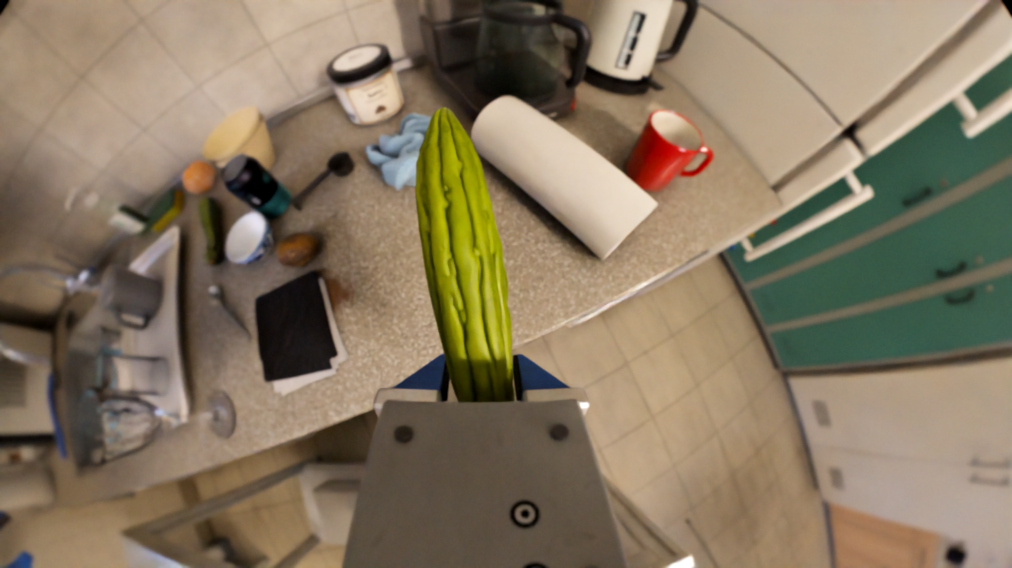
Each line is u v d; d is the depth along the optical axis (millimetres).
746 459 1037
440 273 111
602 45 354
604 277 321
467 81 361
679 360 1182
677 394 1137
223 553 720
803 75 230
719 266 1329
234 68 259
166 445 226
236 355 277
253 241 312
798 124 285
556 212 294
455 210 106
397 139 317
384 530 54
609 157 375
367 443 1041
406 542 52
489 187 351
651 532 327
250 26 218
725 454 1050
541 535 57
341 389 275
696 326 1230
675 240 340
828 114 228
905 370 451
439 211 106
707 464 1038
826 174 279
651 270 326
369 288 308
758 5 215
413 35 379
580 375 1156
